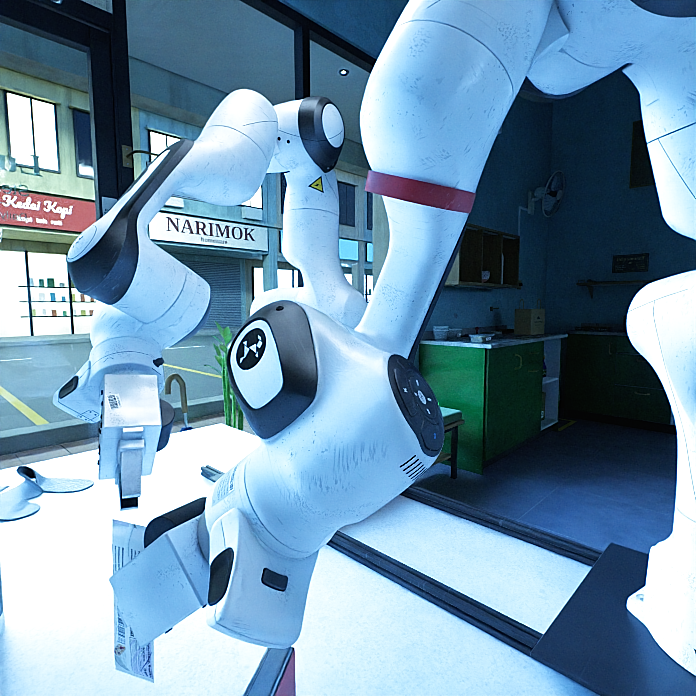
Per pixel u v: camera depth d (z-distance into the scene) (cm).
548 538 67.9
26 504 83.9
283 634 28.2
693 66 34.7
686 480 44.0
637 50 34.6
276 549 29.9
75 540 71.6
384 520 77.9
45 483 93.5
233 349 33.6
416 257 40.0
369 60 264.4
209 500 32.6
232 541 29.1
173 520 35.1
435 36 30.0
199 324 60.7
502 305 407.2
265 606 28.0
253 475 30.6
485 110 31.6
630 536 211.8
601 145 431.6
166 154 58.8
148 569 32.5
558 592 58.2
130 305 54.2
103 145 167.4
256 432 31.2
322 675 45.3
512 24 30.3
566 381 429.3
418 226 38.3
